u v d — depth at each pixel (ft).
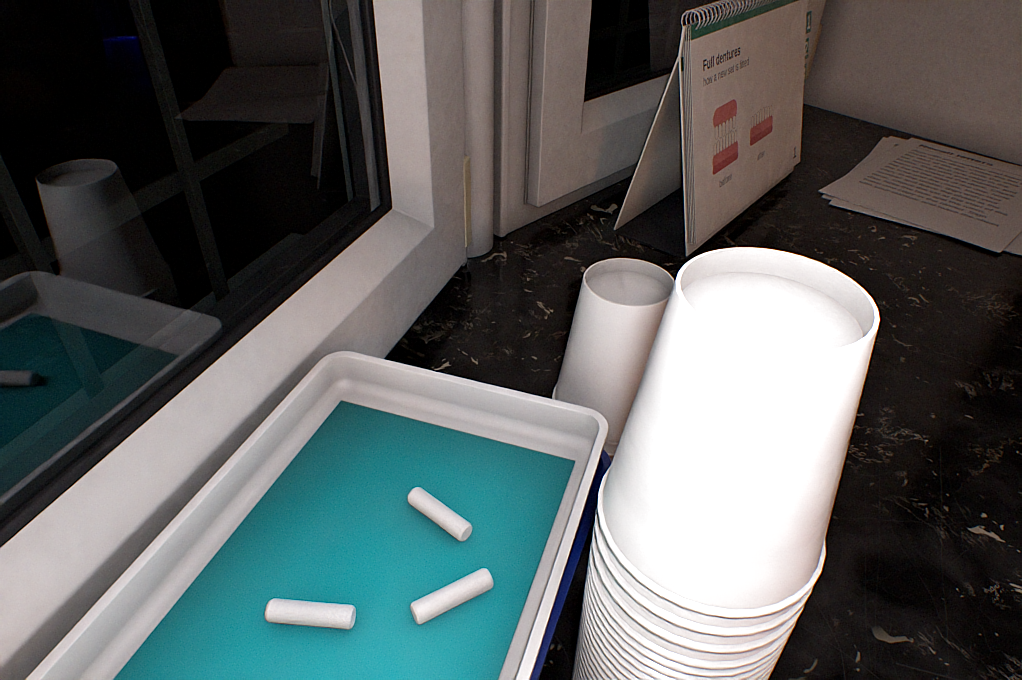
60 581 0.919
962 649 1.217
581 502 1.072
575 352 1.337
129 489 1.026
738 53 2.241
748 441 0.588
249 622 0.976
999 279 2.274
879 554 1.377
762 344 0.592
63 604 0.915
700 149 2.169
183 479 1.091
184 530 1.034
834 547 1.389
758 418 0.575
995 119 3.123
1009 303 2.155
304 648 0.946
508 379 1.800
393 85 1.559
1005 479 1.549
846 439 0.621
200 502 1.058
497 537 1.103
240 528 1.107
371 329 1.600
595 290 1.305
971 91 3.155
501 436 1.296
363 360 1.353
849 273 2.286
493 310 2.062
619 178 2.852
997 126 3.127
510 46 2.074
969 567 1.356
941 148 3.225
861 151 3.211
